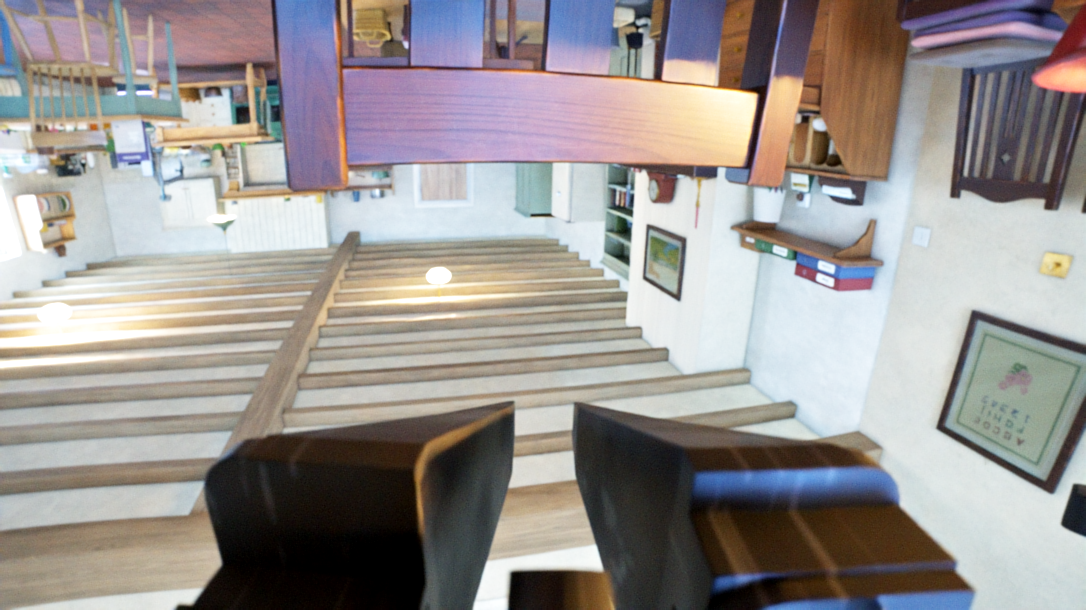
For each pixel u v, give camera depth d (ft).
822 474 0.193
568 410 11.053
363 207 27.872
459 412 0.342
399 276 21.356
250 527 0.204
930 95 7.000
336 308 16.288
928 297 7.378
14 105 9.201
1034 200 5.778
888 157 7.758
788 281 10.706
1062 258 5.516
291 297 17.420
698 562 0.182
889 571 0.164
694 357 12.221
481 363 12.520
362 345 13.487
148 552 5.882
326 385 11.704
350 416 10.254
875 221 8.259
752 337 12.100
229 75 20.741
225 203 24.789
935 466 7.334
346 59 5.511
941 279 7.133
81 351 13.182
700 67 1.306
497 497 0.364
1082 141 5.282
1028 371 5.939
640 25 12.794
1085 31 0.769
